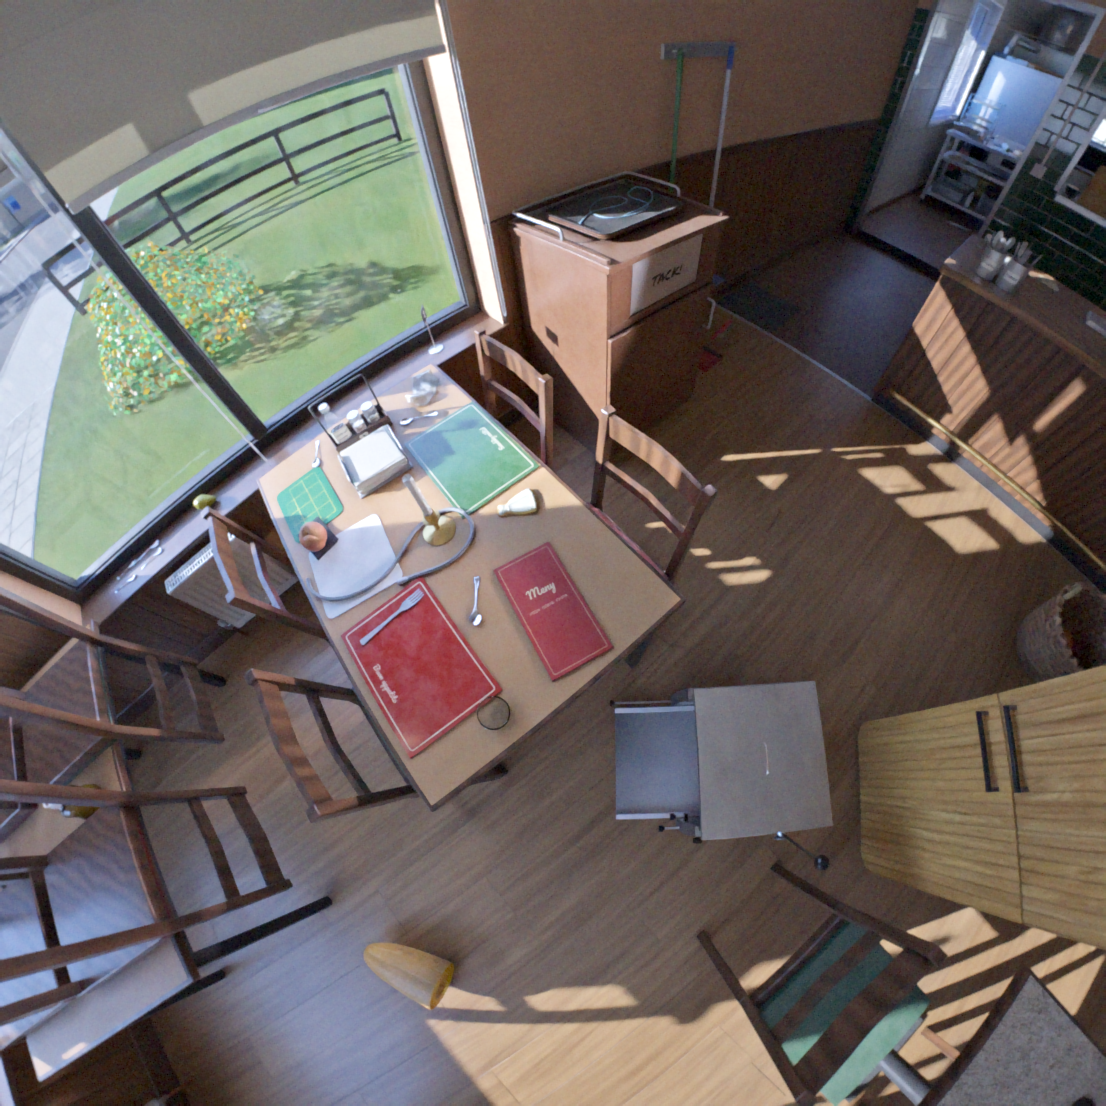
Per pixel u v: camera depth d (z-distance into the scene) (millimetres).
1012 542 1696
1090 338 1133
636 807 1383
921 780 1002
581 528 1104
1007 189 1988
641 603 999
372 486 1213
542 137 1239
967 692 1417
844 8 1388
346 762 960
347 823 1429
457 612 1026
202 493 1471
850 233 3219
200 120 639
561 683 929
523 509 1136
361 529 1159
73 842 713
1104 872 423
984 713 808
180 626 1584
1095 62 1114
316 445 1336
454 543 1115
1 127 449
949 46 2115
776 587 1737
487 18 842
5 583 985
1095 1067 350
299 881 1321
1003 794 705
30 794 547
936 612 1595
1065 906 472
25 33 326
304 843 1392
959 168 3637
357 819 1436
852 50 1656
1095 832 465
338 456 1217
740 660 1614
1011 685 1392
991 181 3163
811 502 1912
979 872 705
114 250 792
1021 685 1383
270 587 1207
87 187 573
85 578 1285
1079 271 1909
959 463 1923
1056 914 482
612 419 1125
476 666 956
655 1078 935
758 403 2226
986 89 2824
